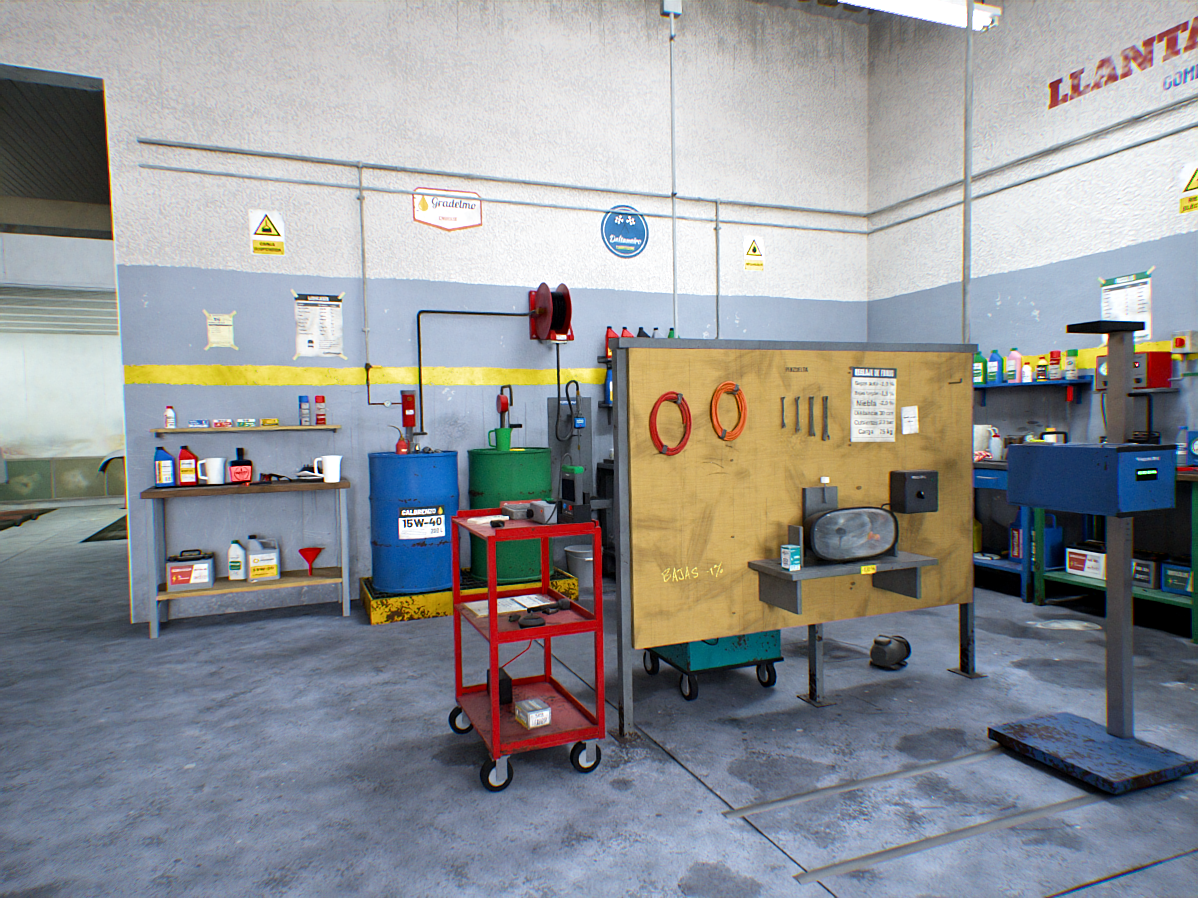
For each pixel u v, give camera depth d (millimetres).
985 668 3773
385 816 2474
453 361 5691
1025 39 5593
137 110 4909
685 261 6390
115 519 10530
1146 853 2220
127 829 2451
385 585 4996
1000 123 5788
